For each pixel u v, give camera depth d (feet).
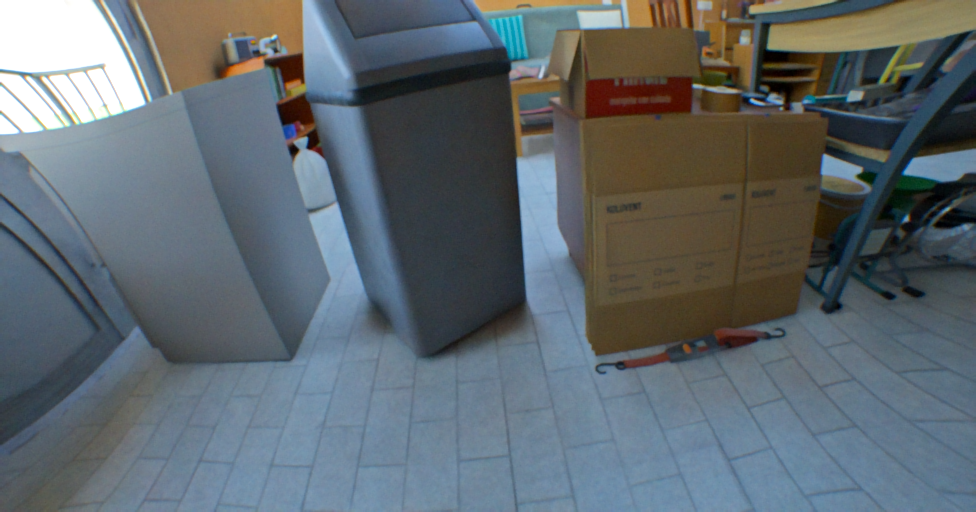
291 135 7.004
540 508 1.972
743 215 2.470
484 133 2.592
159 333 3.130
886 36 2.127
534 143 7.917
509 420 2.522
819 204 3.573
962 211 2.819
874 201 2.220
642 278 2.640
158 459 2.387
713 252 2.573
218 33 5.736
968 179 2.655
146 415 2.774
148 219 2.503
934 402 1.999
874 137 2.192
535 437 2.381
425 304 2.859
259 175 2.995
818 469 1.774
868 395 2.080
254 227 2.884
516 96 6.627
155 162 2.270
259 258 2.921
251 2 6.809
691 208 2.450
